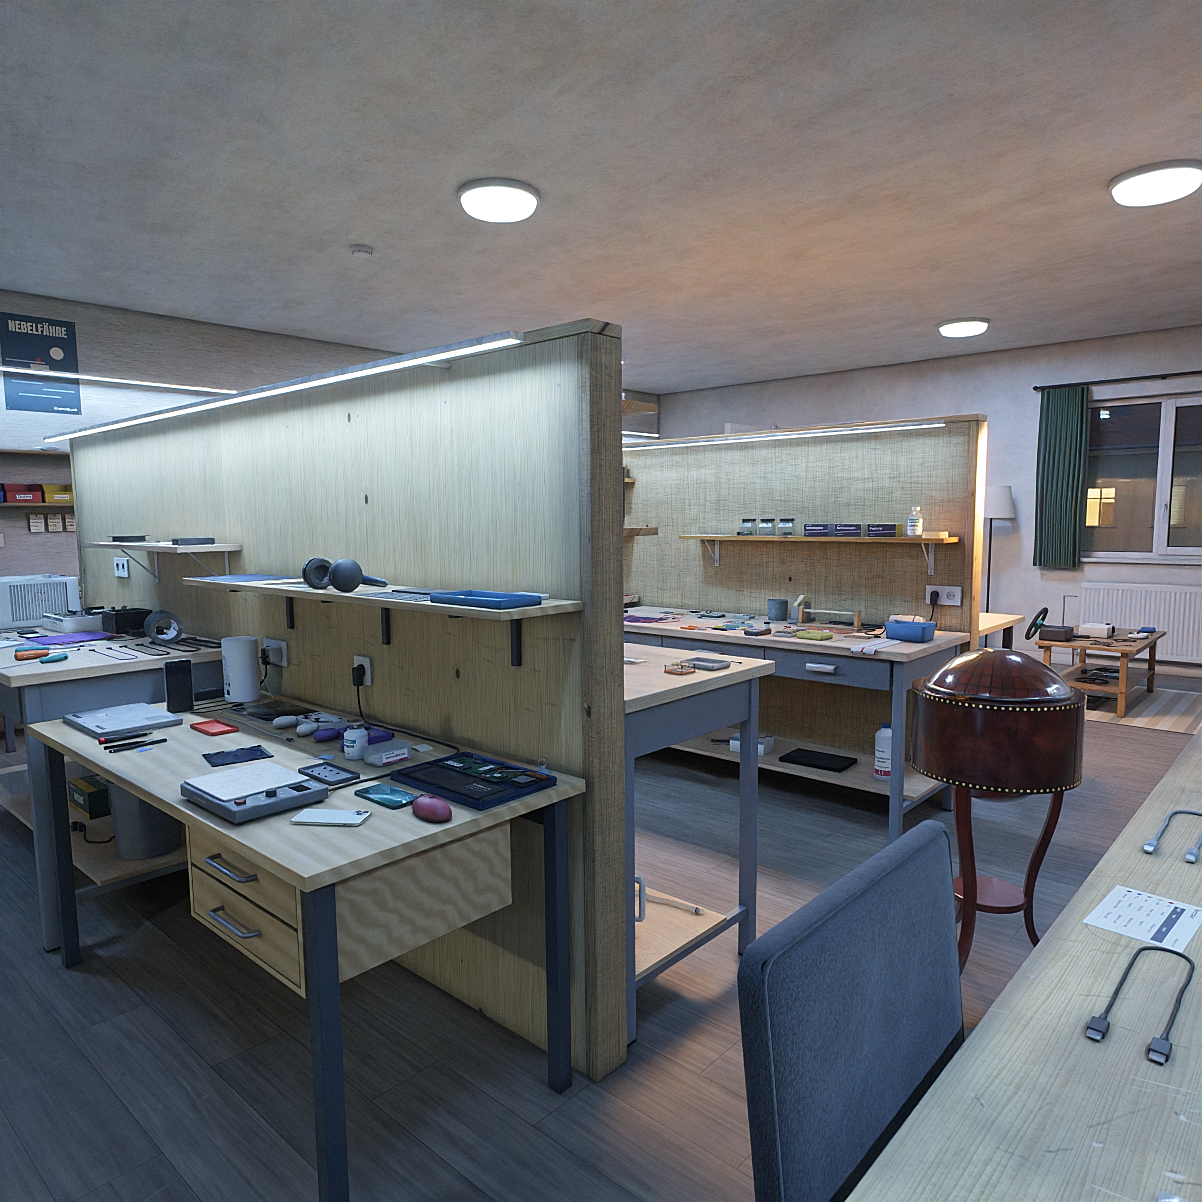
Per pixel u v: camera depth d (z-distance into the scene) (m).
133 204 3.816
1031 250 4.614
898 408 8.121
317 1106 1.504
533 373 1.924
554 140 3.206
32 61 2.620
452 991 2.353
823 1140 0.711
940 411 7.860
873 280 5.181
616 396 1.873
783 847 3.376
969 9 2.395
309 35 2.493
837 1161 0.724
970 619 3.705
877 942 0.810
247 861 1.608
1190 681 6.561
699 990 2.368
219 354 6.199
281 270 4.855
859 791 4.046
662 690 2.080
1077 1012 0.863
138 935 2.712
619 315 6.028
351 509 2.479
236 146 3.232
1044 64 2.693
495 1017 2.232
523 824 2.087
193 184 3.595
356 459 2.439
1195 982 0.916
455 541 2.167
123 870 2.785
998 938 2.641
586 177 3.560
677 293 5.443
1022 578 7.512
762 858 3.271
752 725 2.461
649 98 2.889
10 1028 2.221
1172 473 6.817
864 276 5.092
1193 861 1.220
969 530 3.674
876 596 3.988
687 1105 1.908
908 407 8.056
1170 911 1.077
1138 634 5.762
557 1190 1.671
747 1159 1.747
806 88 2.831
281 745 2.203
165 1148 1.793
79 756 2.148
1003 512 7.259
